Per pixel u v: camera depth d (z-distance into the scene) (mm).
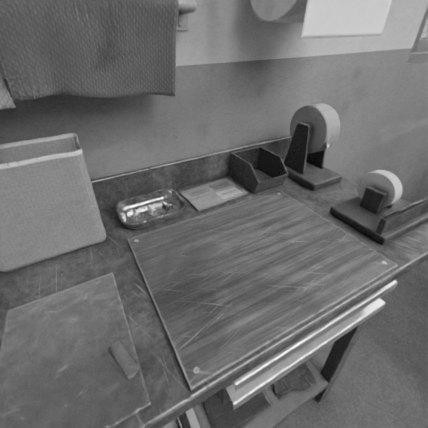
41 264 479
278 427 969
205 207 616
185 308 387
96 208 484
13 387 311
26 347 350
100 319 381
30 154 483
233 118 690
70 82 410
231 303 392
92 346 348
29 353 343
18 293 426
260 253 480
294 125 708
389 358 1162
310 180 681
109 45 411
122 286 432
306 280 425
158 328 368
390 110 1005
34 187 416
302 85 746
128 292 421
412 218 529
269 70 672
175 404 291
